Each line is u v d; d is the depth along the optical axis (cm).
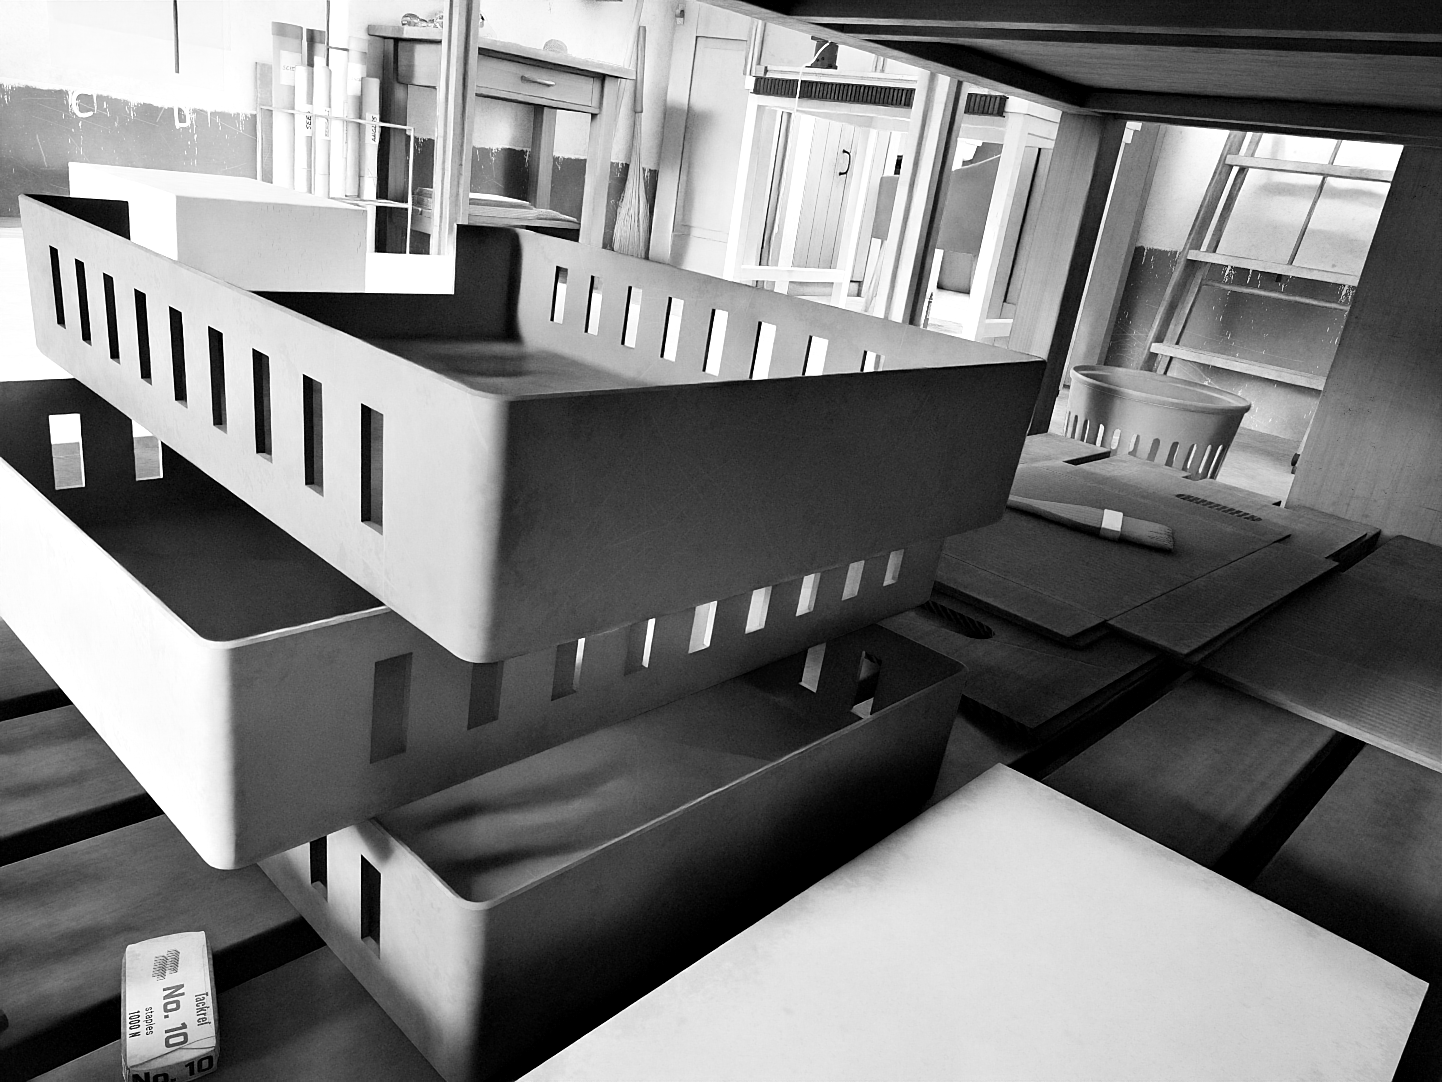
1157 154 286.4
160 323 37.1
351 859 33.2
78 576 31.6
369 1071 31.8
